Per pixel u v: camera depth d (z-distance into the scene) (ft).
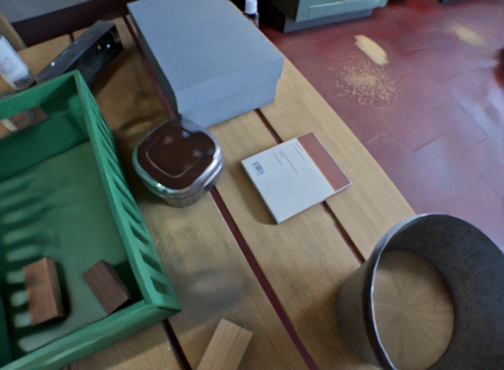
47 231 1.317
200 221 1.430
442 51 3.760
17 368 0.664
